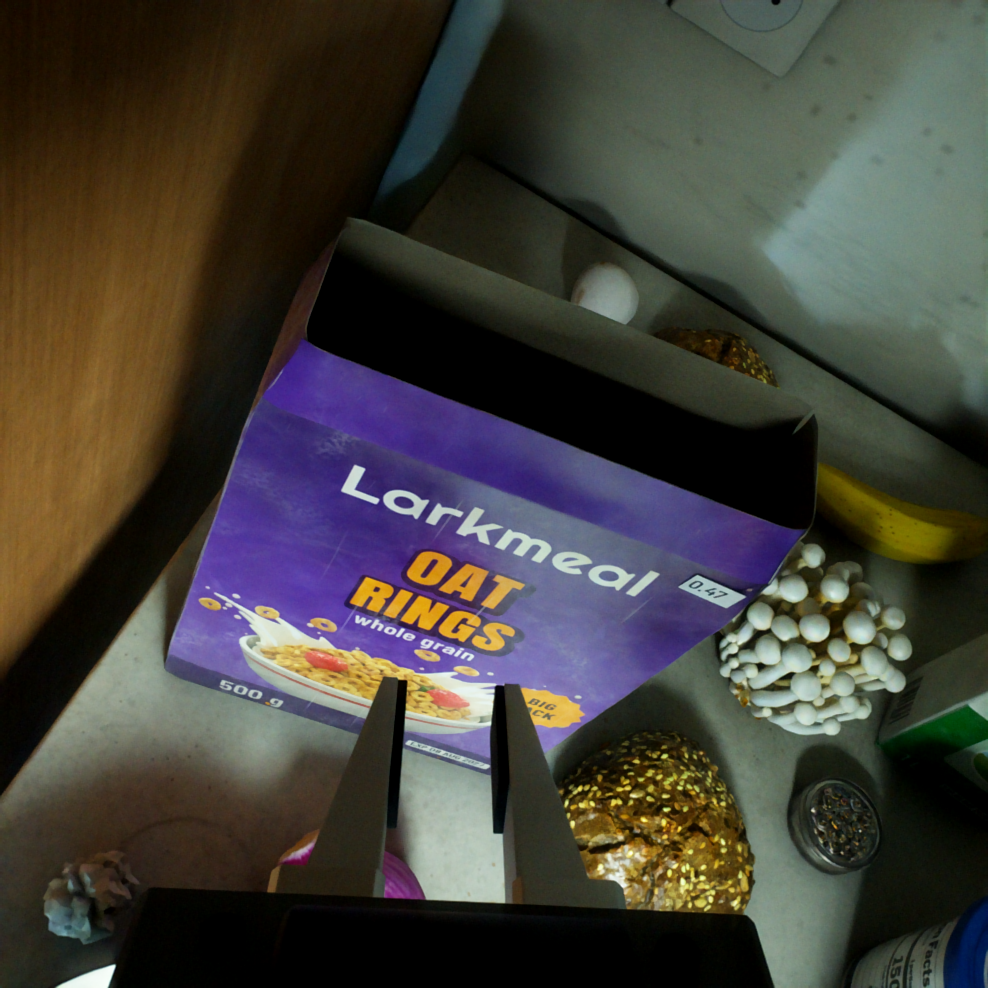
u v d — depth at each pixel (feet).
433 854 1.925
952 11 2.151
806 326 2.835
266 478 1.327
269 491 1.350
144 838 1.781
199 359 2.084
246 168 1.666
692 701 2.241
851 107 2.367
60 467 1.632
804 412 1.356
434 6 2.296
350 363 1.149
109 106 1.097
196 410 2.323
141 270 1.472
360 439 1.225
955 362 2.745
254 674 1.831
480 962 0.460
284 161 1.853
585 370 1.392
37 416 1.411
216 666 1.833
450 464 1.237
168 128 1.278
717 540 1.272
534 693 1.686
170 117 1.265
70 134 1.051
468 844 1.953
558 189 2.811
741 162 2.561
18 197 1.024
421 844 1.926
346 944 0.463
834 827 2.148
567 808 1.974
